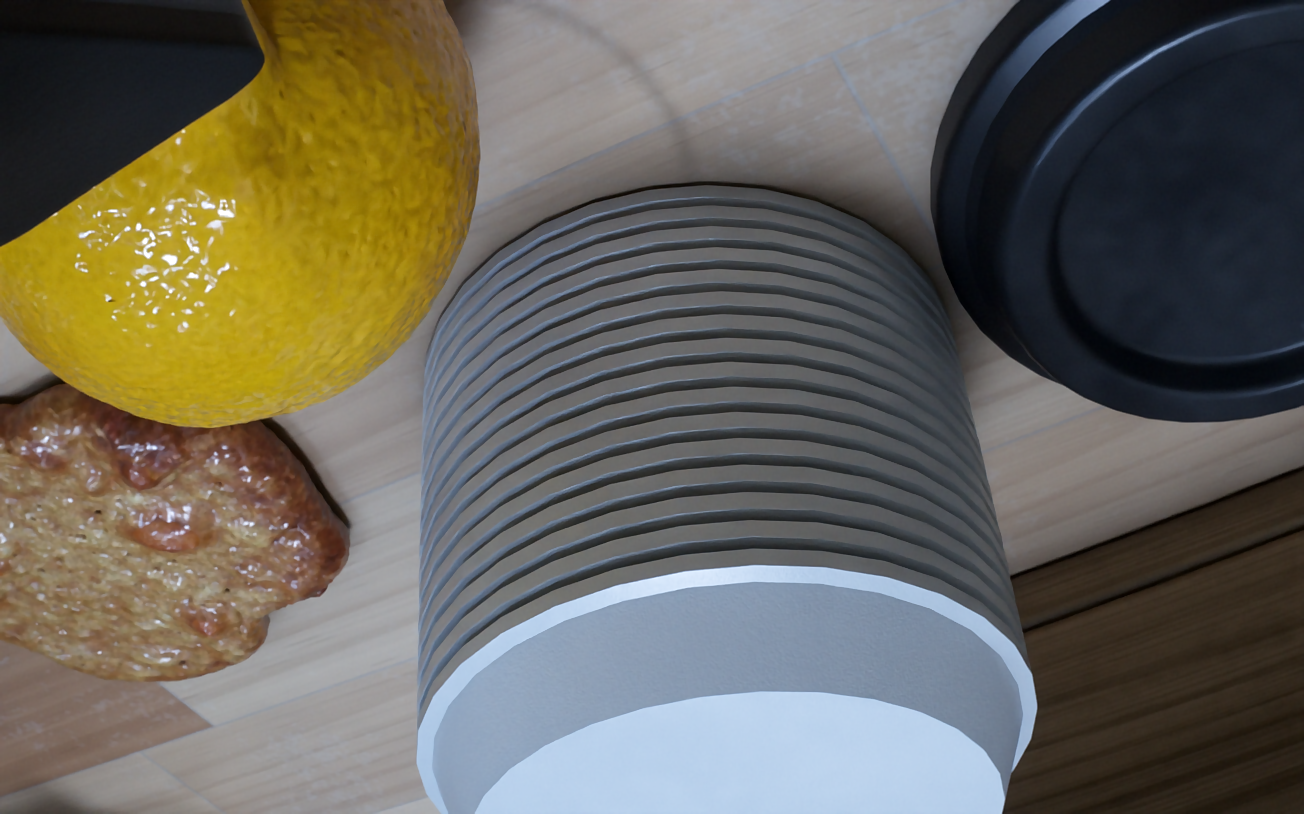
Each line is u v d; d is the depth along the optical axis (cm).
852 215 25.9
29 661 32.4
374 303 18.4
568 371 23.4
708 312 23.6
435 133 18.2
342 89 17.1
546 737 20.8
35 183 7.7
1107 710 29.8
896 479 22.4
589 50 23.5
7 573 28.9
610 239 24.8
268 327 17.7
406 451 28.9
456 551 23.0
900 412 23.4
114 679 31.7
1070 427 29.6
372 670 33.2
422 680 23.0
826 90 24.2
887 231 26.2
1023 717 23.4
